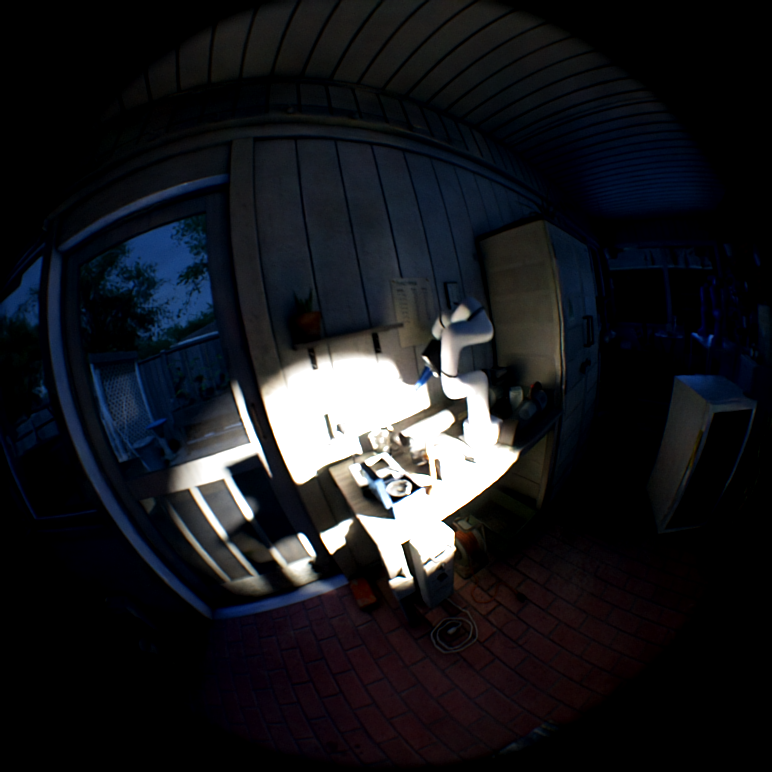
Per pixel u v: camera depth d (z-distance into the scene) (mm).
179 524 668
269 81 390
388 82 572
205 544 740
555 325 888
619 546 650
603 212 1980
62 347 319
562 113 560
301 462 815
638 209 1472
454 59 363
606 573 559
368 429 958
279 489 892
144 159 301
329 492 908
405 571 558
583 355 1043
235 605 769
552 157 1134
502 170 1116
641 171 713
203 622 576
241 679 303
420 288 988
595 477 1224
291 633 661
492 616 648
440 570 679
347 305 851
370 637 660
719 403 284
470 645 532
